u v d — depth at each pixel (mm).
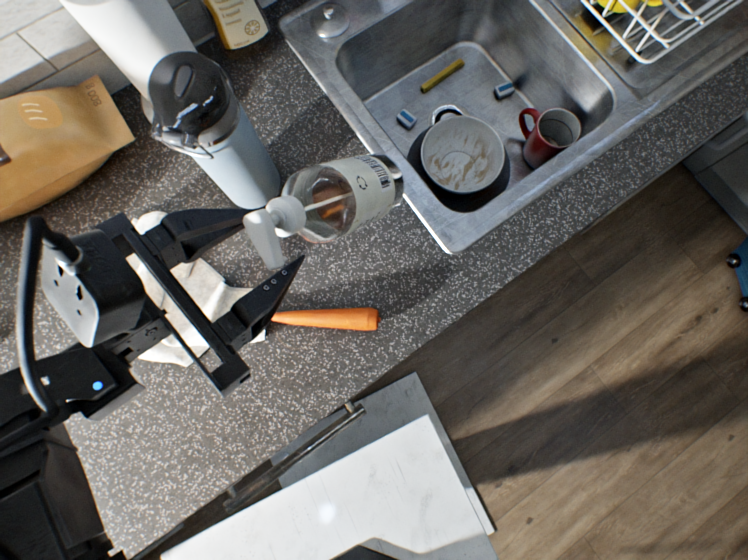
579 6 775
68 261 206
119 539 579
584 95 788
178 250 343
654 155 709
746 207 1582
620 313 1571
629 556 1400
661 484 1448
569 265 1608
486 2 853
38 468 258
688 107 728
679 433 1483
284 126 714
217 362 631
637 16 679
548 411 1495
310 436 1458
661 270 1607
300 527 651
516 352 1538
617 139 710
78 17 503
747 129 1179
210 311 606
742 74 743
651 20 740
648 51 756
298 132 711
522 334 1552
